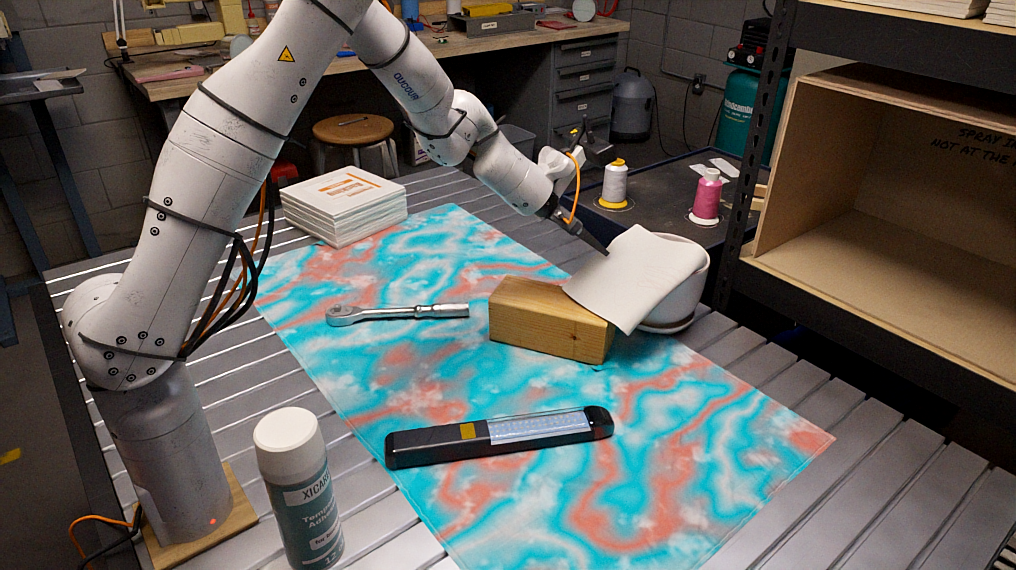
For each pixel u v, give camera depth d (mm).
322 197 1399
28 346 2427
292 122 625
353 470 871
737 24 3933
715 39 4087
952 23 883
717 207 1459
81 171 2839
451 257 1360
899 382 1440
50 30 2555
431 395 995
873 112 1328
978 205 1276
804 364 1085
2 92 2212
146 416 654
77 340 581
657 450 910
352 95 3491
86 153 2820
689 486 856
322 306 1193
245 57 572
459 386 1014
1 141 2610
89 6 2601
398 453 851
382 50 722
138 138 2925
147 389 672
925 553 791
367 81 3511
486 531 789
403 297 1226
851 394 1023
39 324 1129
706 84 4225
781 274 1229
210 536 762
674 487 854
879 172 1408
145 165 2992
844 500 843
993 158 1229
